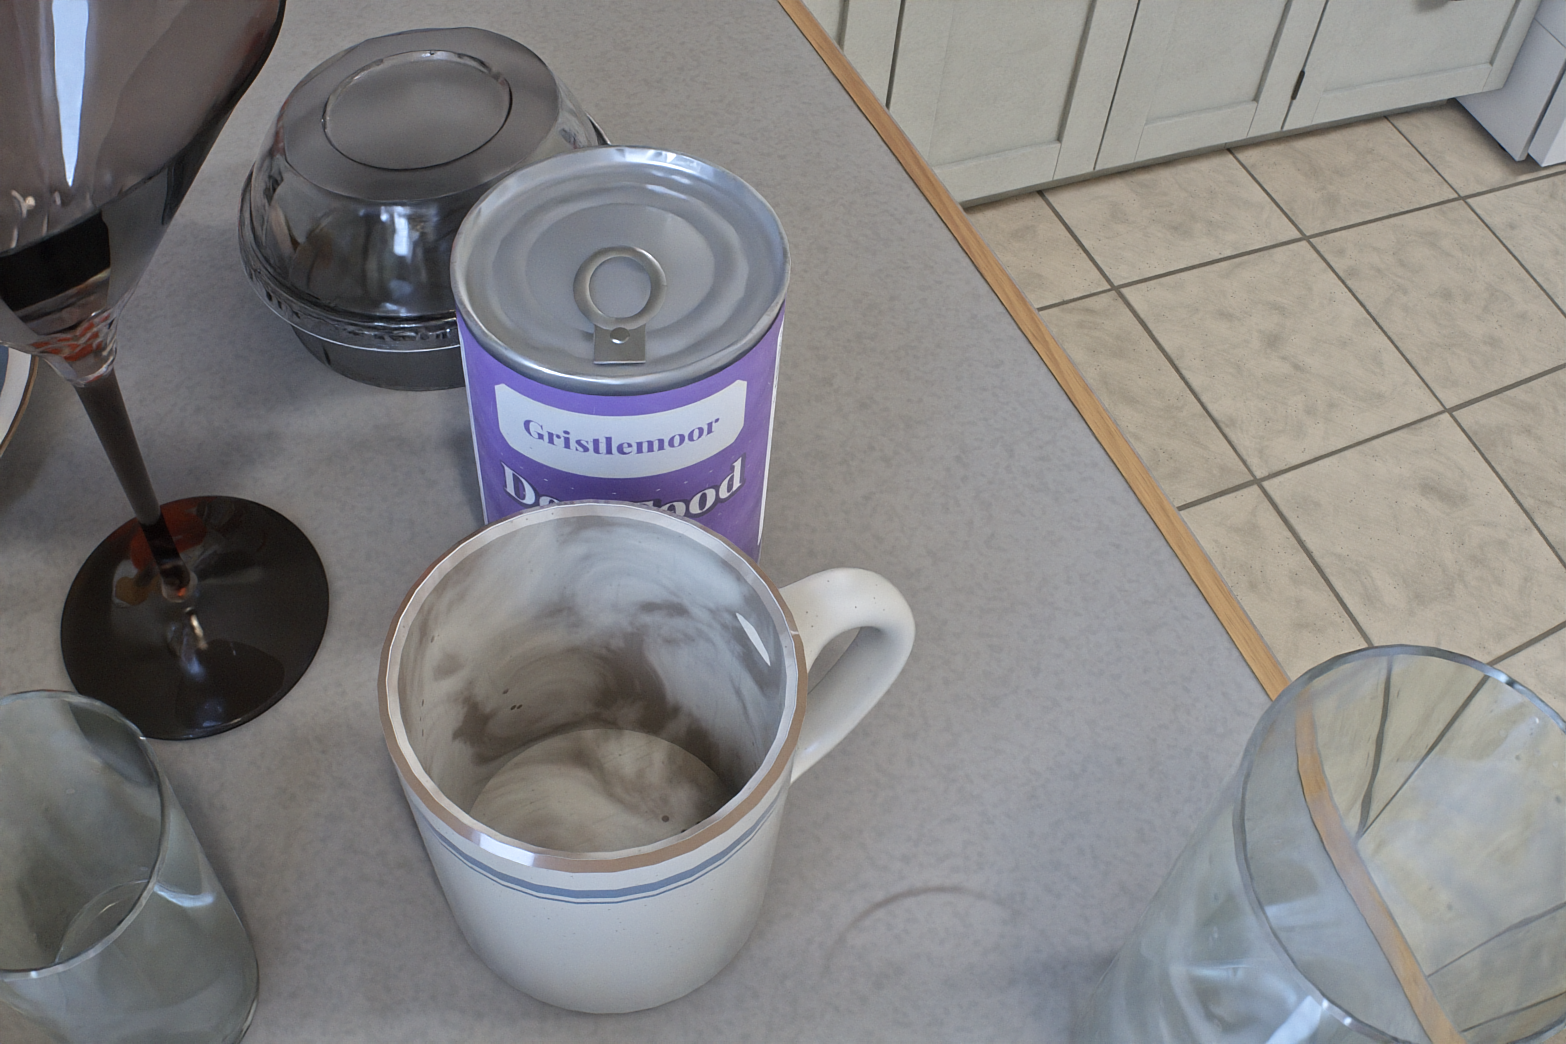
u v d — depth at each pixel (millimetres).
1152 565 429
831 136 529
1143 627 416
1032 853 374
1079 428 457
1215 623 419
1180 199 1912
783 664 294
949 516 434
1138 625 416
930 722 394
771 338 332
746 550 392
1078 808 382
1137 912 366
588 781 369
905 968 354
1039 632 413
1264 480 1645
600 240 339
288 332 458
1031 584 422
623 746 375
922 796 382
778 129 529
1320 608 1546
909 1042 343
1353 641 1524
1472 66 1924
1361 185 1971
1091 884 370
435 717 319
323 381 448
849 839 373
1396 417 1716
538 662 346
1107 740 394
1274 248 1873
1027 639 411
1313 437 1686
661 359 319
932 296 485
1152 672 408
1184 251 1853
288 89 529
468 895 297
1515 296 1870
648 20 564
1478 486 1664
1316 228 1906
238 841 359
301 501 421
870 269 490
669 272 334
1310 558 1586
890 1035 344
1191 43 1664
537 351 318
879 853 372
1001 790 384
